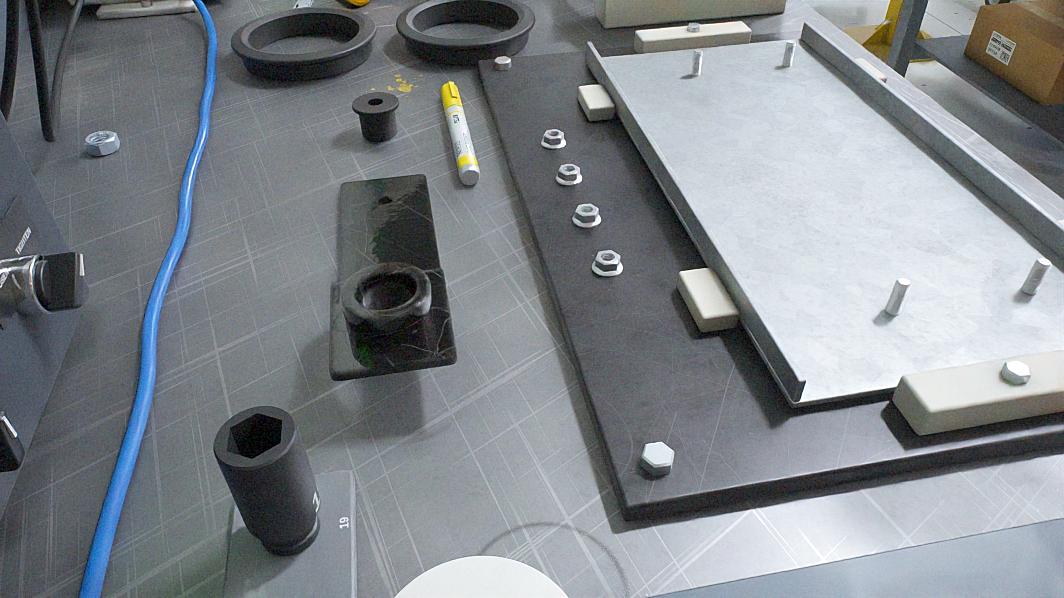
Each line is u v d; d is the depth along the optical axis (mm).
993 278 425
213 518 338
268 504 288
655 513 331
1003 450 352
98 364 413
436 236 497
